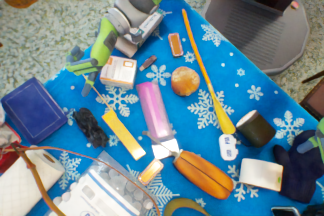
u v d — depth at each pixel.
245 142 0.823
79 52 0.572
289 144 0.831
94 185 0.705
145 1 0.543
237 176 0.796
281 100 0.864
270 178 0.685
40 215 0.737
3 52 1.524
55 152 0.782
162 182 0.779
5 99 0.785
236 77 0.874
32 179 0.651
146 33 0.850
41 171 0.658
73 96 0.826
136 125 0.816
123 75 0.799
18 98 0.786
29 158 0.661
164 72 0.863
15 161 0.730
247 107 0.852
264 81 0.878
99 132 0.800
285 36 1.365
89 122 0.790
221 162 0.802
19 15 1.584
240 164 0.806
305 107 1.139
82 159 0.782
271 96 0.866
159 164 0.772
